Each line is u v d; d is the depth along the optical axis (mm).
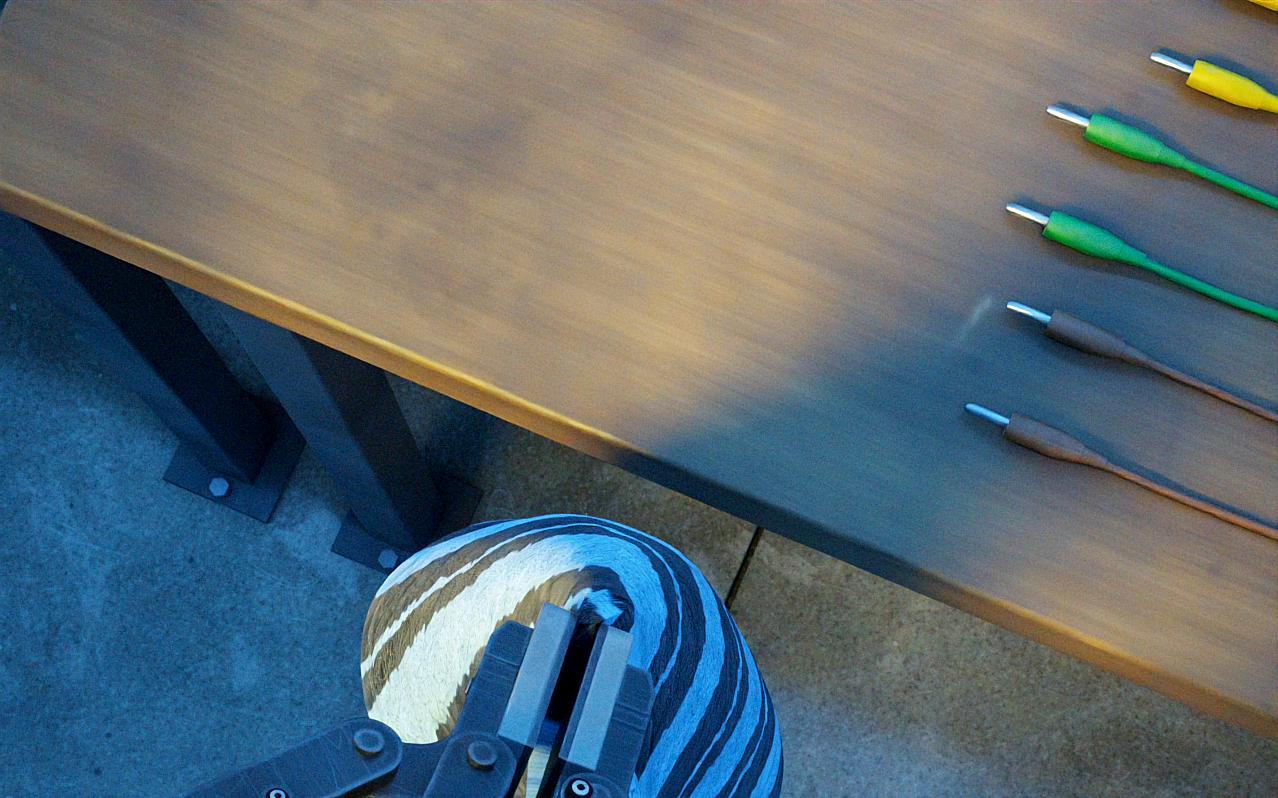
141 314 1177
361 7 727
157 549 1553
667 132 719
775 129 719
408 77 722
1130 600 685
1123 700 1536
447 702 561
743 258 709
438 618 569
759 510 698
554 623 403
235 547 1554
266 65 722
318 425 1177
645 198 713
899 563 688
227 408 1414
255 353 1049
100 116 718
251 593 1546
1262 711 678
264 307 718
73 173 713
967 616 1548
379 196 712
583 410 697
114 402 1577
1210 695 681
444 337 702
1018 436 689
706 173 715
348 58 723
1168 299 707
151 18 726
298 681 1532
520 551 527
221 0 727
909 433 696
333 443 1215
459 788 367
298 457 1565
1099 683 1538
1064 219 704
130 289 1144
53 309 1592
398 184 713
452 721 564
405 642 593
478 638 528
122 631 1539
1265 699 678
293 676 1533
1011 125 720
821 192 714
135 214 710
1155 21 729
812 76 724
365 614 1544
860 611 1548
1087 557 688
